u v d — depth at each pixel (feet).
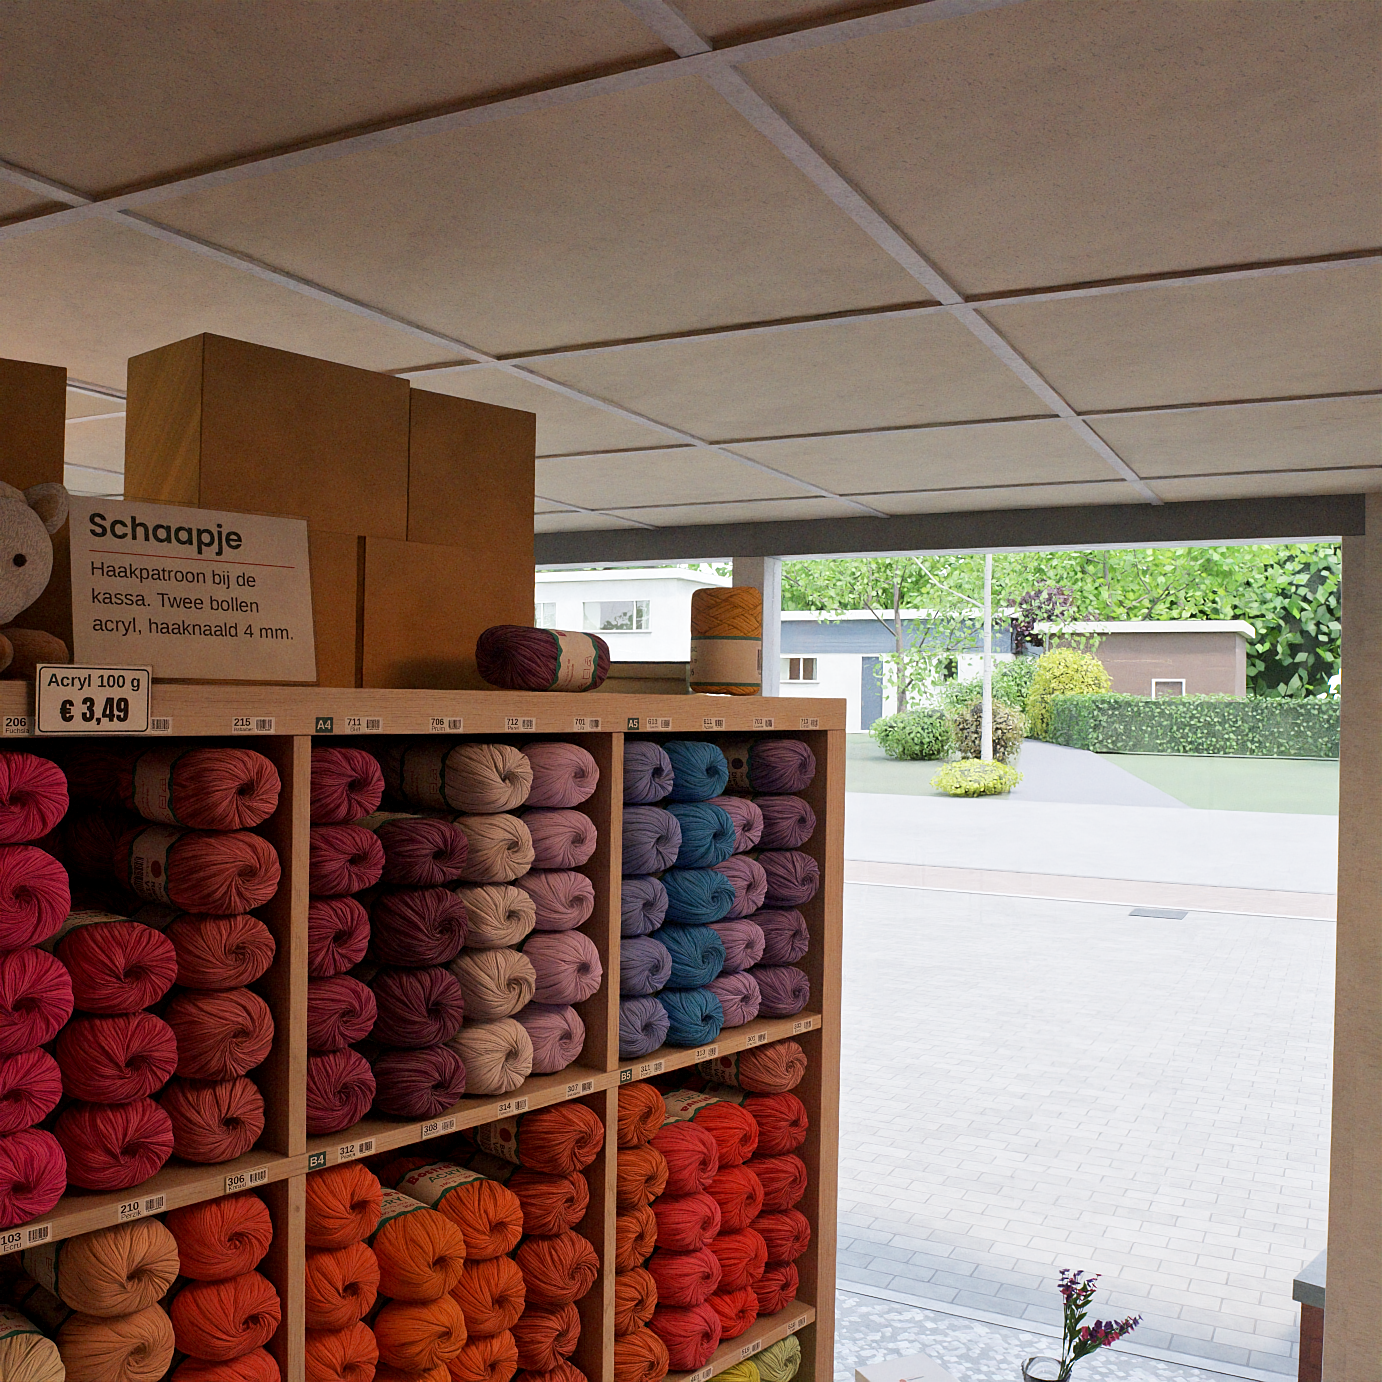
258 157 3.535
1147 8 2.703
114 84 3.118
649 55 2.963
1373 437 6.949
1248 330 5.034
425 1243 3.671
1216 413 6.482
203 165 3.613
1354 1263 8.680
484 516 4.779
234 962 3.296
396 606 4.458
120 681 3.031
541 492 9.444
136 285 4.703
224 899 3.246
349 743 4.392
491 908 3.879
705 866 4.589
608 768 4.257
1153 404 6.324
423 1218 3.769
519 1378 4.157
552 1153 4.055
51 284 4.692
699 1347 4.528
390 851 3.678
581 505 10.056
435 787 3.986
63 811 2.970
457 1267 3.744
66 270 4.533
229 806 3.239
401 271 4.529
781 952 4.943
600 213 3.958
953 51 2.914
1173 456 7.630
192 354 3.971
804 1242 4.983
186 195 3.836
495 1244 3.936
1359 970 8.718
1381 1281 8.562
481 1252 3.907
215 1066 3.259
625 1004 4.366
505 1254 4.157
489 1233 3.919
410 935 3.655
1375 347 5.214
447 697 3.751
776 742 5.003
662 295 4.765
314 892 3.536
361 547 4.380
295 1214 3.401
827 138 3.393
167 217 4.018
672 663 5.145
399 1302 3.737
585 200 3.854
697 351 5.532
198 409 3.939
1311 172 3.517
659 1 2.693
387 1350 3.658
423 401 4.587
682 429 7.150
